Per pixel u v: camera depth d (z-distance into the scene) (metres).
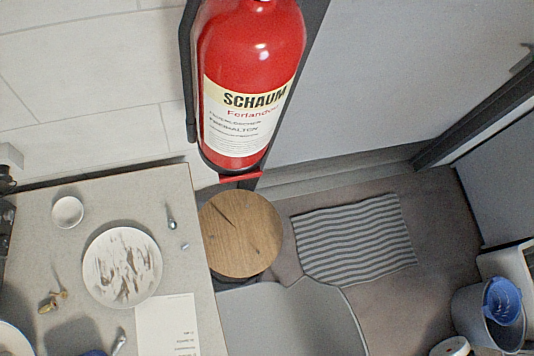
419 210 1.817
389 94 1.077
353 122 1.225
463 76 1.069
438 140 1.642
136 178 0.892
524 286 1.441
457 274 1.717
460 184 1.913
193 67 0.613
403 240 1.731
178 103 0.710
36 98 0.562
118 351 0.738
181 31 0.382
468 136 1.471
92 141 0.756
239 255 1.138
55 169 0.829
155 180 0.898
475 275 1.730
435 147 1.693
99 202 0.854
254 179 1.286
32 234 0.797
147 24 0.486
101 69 0.548
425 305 1.632
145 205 0.871
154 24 0.491
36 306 0.739
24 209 0.814
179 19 0.495
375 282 1.639
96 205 0.850
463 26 0.794
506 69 1.086
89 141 0.752
